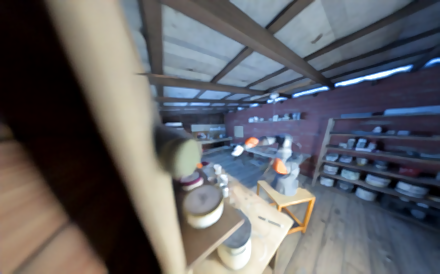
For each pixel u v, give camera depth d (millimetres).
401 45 640
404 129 1177
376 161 1310
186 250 180
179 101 1301
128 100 69
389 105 1225
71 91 152
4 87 85
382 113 1274
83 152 150
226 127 4506
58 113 125
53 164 109
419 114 937
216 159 3352
